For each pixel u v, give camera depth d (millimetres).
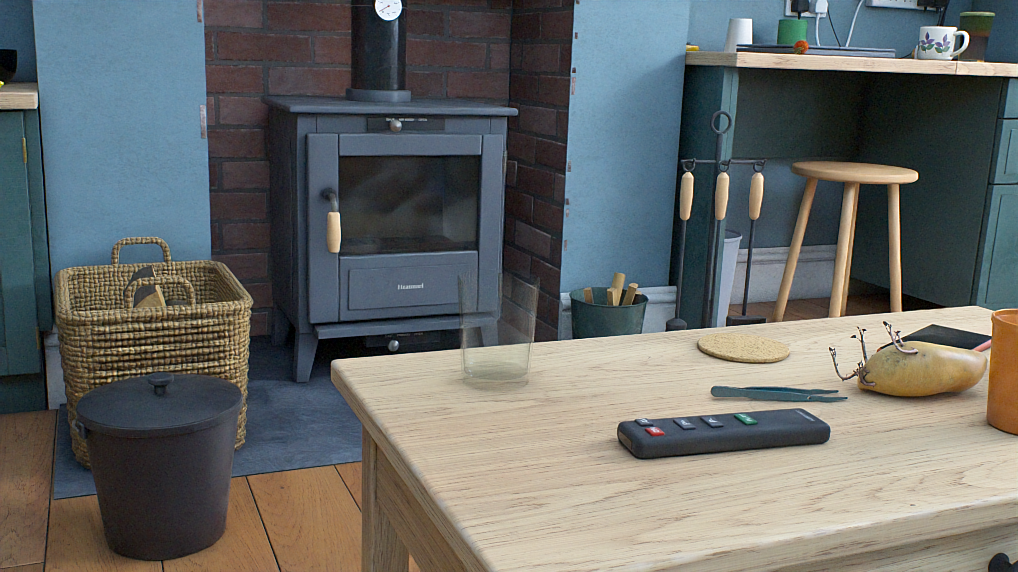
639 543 614
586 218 2329
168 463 1343
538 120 2412
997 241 2608
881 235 2935
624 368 962
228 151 2331
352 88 2225
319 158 1989
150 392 1416
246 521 1516
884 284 2934
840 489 704
